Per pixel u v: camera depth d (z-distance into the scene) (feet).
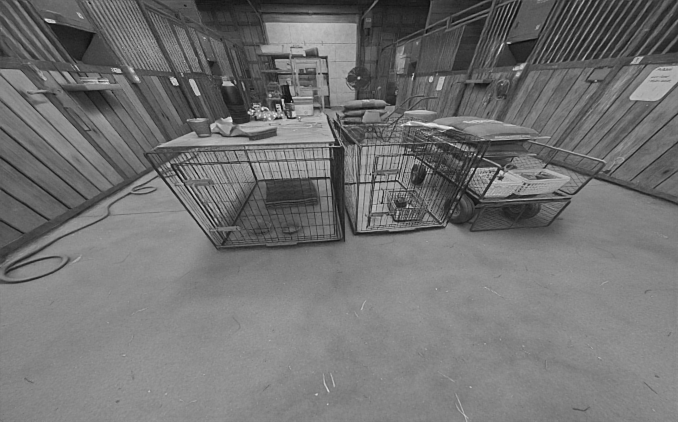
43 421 2.155
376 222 5.064
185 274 3.803
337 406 2.229
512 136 4.247
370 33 24.941
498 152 4.570
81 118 5.689
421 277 3.684
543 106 8.687
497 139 4.143
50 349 2.745
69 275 3.814
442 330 2.896
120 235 4.814
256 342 2.790
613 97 6.531
